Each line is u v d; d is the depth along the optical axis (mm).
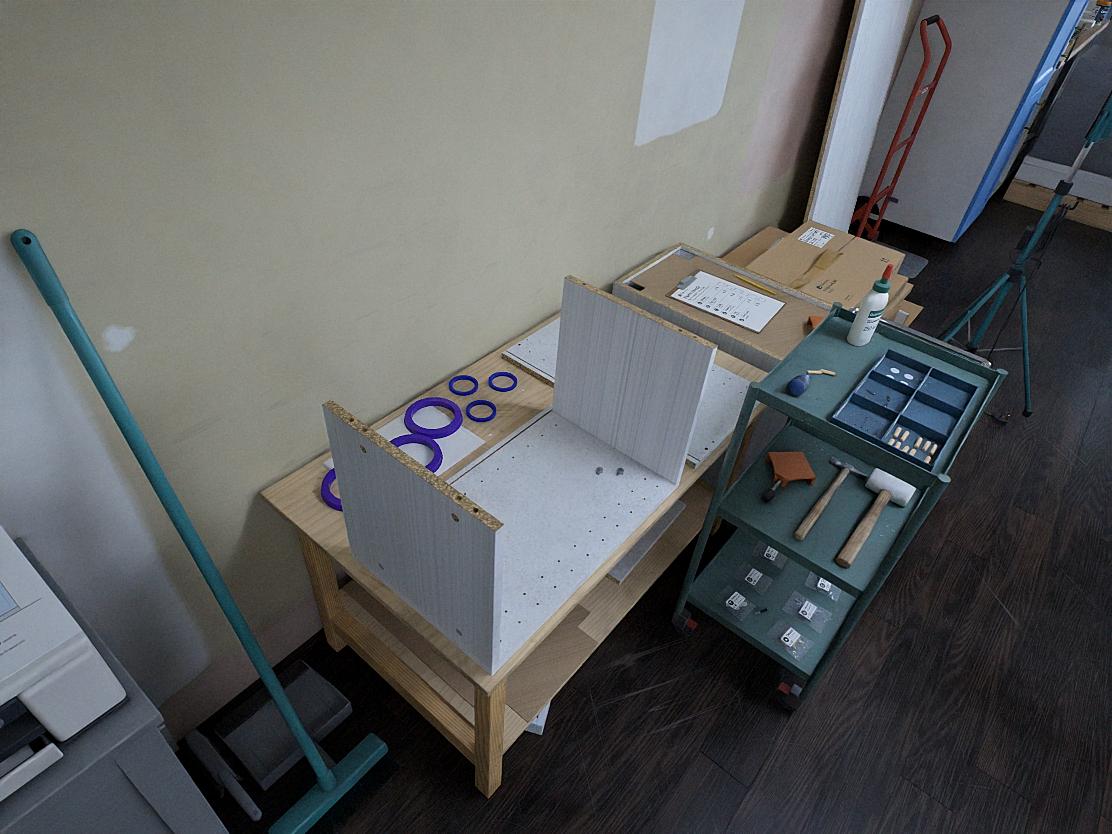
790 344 2001
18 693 751
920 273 3674
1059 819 1630
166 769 959
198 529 1360
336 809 1478
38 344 974
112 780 885
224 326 1193
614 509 1436
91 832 912
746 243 2878
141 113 938
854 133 3015
